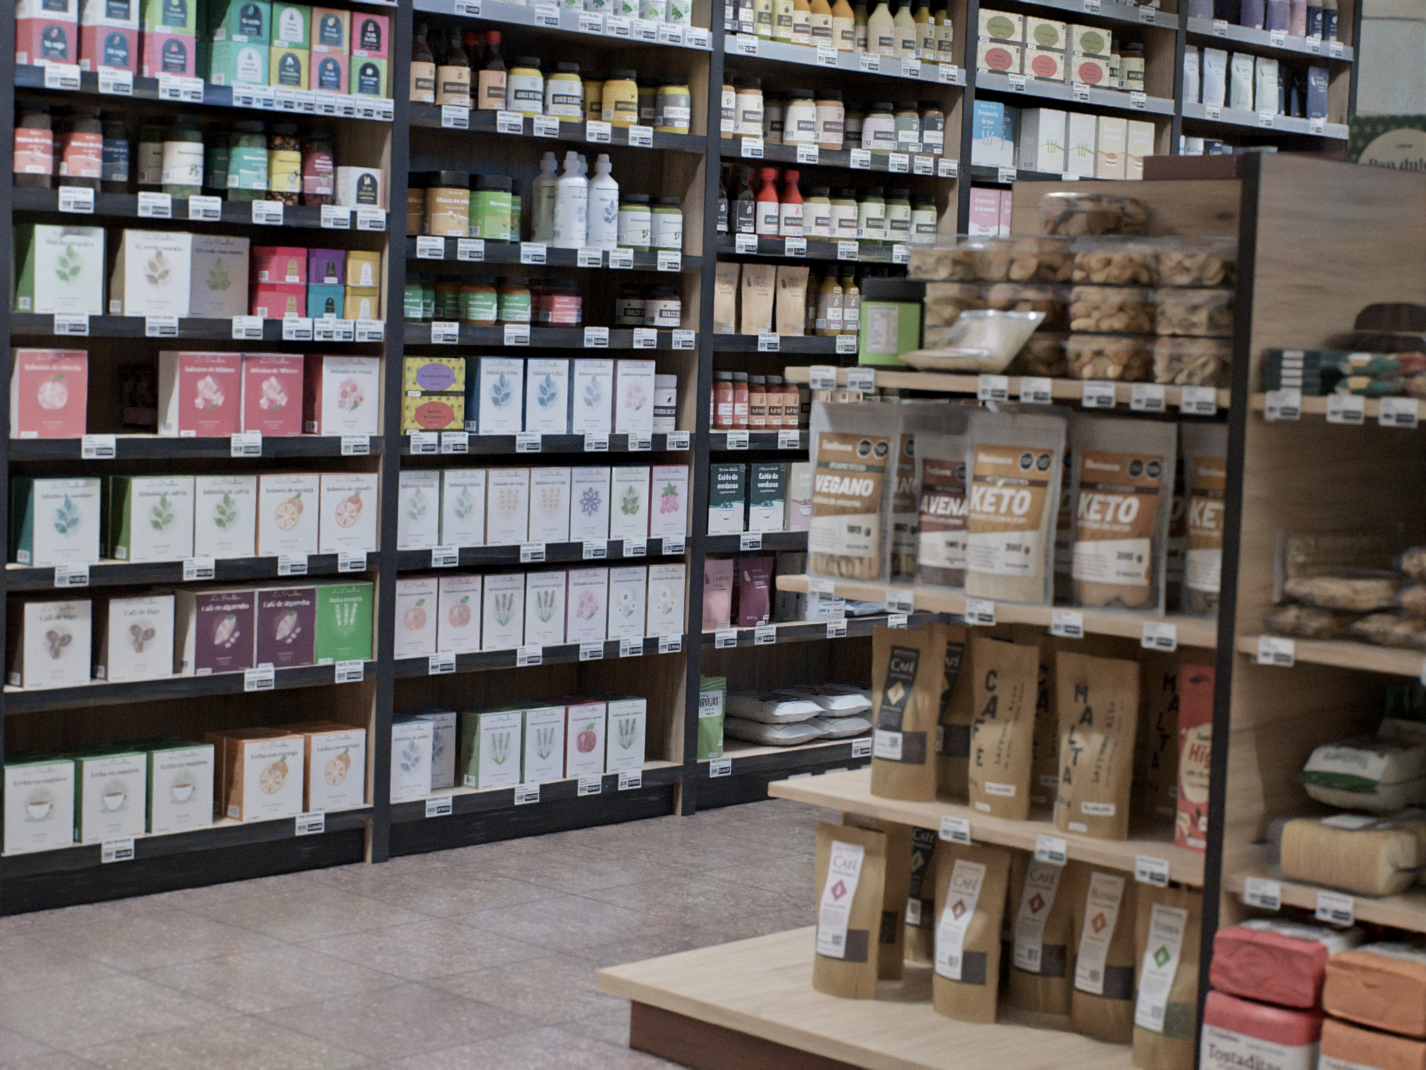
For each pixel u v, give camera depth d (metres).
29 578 4.438
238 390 4.722
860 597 3.683
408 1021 3.932
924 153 6.053
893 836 3.841
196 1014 3.926
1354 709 3.475
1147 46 6.704
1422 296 3.508
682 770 5.603
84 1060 3.670
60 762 4.522
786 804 5.794
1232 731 3.272
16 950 4.263
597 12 5.288
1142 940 3.446
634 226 5.408
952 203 6.103
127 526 4.590
